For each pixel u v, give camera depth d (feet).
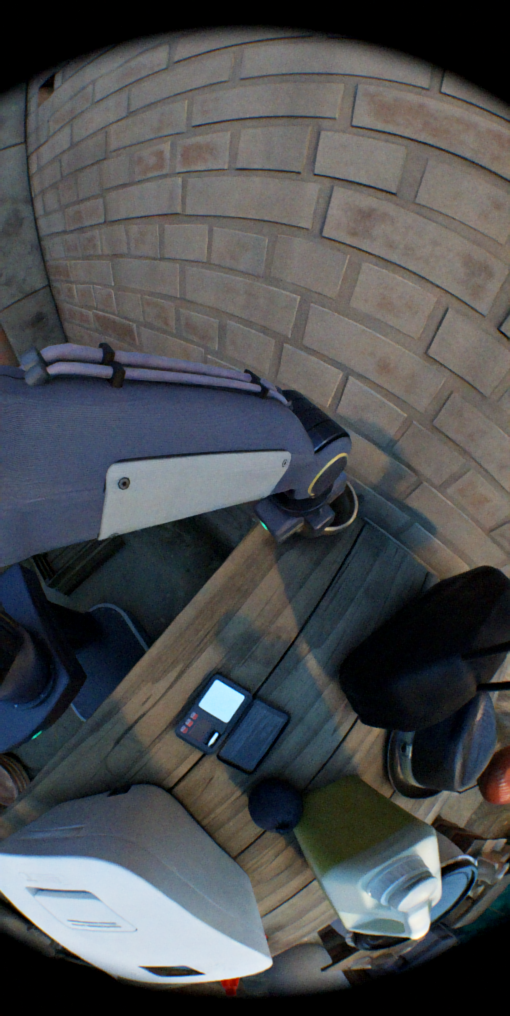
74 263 1.599
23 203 0.945
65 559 4.544
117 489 0.273
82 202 0.989
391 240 0.616
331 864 0.397
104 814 0.567
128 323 1.907
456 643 0.713
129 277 1.491
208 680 1.238
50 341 2.600
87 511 0.267
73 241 1.372
